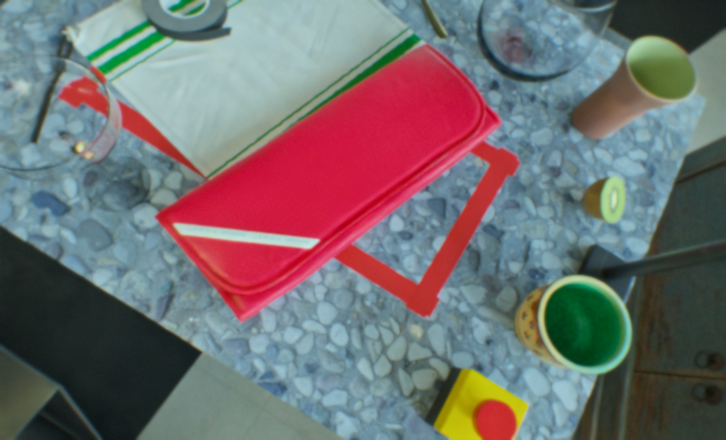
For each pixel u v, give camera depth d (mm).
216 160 508
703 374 827
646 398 934
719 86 1600
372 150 505
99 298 1094
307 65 563
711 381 807
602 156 588
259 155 485
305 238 462
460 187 544
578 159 581
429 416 451
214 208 456
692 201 1009
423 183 520
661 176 592
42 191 472
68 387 1029
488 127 553
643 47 503
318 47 573
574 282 453
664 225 1067
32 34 522
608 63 636
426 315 491
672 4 1231
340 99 525
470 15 626
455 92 545
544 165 571
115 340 1072
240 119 528
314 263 470
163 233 477
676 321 931
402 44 593
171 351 1083
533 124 587
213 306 462
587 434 1051
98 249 463
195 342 450
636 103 495
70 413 595
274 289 453
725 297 841
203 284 467
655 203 578
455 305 500
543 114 594
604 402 1050
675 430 841
